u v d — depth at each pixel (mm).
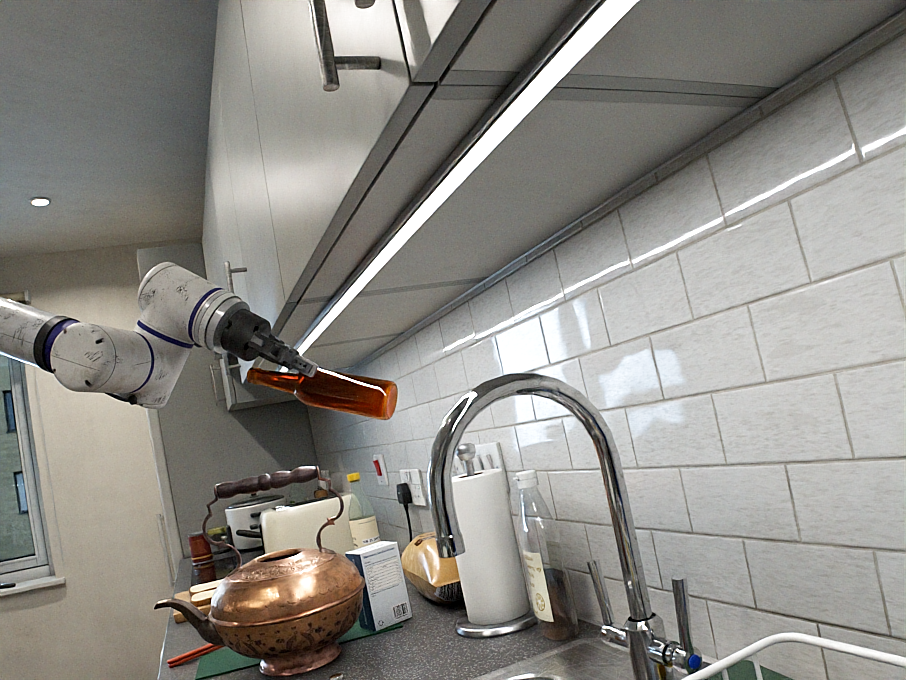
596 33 372
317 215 700
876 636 508
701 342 661
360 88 510
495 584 981
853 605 526
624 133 570
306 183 729
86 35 1608
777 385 579
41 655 2705
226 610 918
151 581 2938
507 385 648
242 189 1256
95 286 3086
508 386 649
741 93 525
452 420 623
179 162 2459
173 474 2531
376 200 616
